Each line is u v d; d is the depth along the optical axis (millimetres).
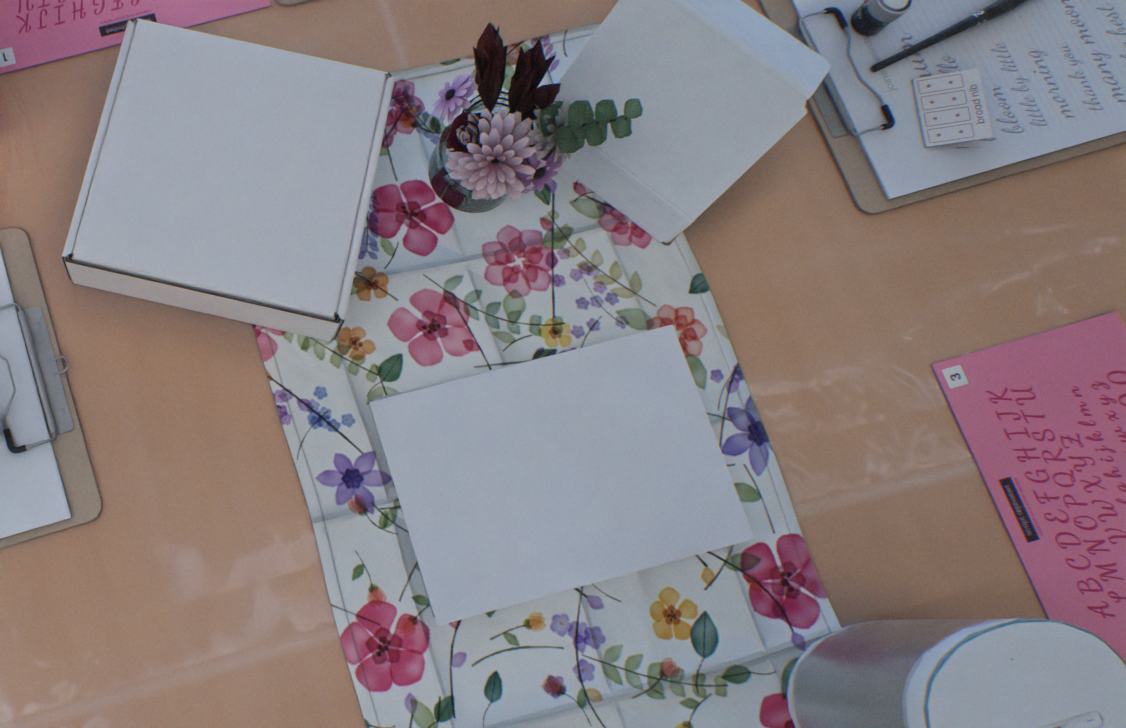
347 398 767
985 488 758
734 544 744
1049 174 819
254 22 844
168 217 745
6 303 778
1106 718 572
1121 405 772
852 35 840
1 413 757
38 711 713
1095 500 755
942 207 811
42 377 763
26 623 727
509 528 739
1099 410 771
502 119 690
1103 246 804
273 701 716
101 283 769
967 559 745
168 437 760
